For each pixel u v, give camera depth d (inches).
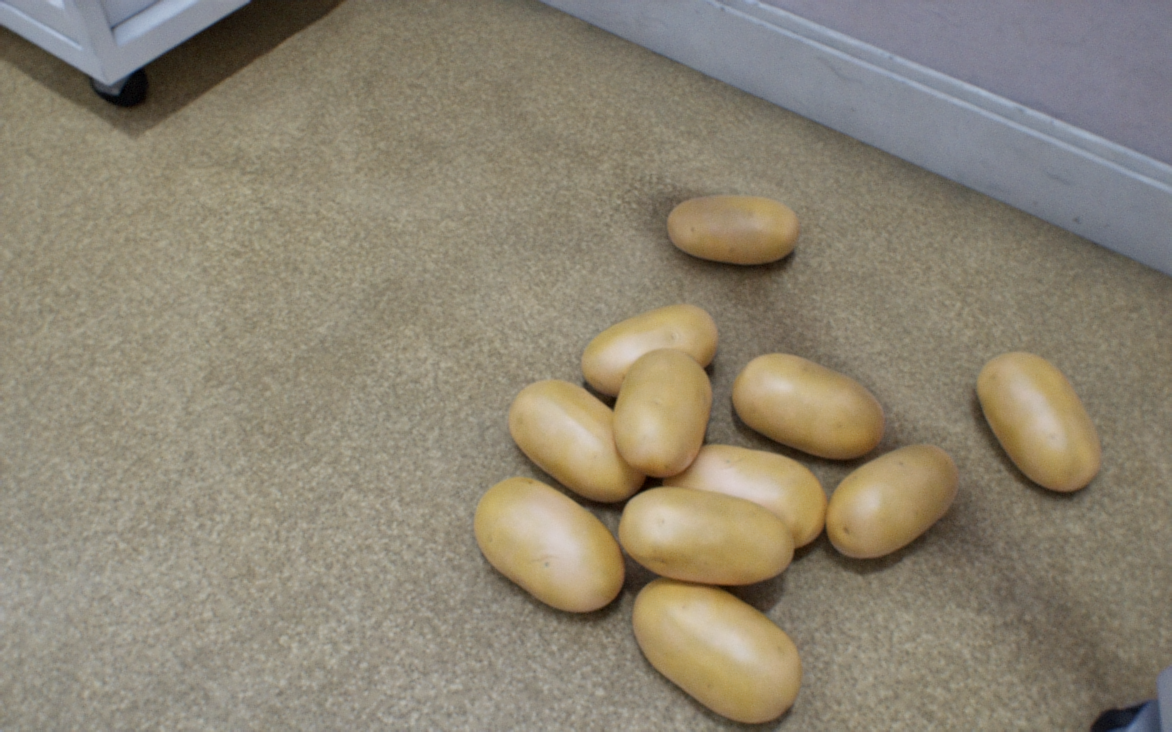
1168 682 20.68
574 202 34.18
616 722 23.23
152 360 29.36
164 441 27.63
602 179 34.96
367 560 25.58
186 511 26.30
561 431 25.82
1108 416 29.19
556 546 23.67
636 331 27.95
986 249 33.35
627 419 24.55
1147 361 30.54
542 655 24.16
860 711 23.58
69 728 22.74
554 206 34.03
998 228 33.99
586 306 31.23
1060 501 27.34
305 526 26.13
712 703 22.36
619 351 27.68
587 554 23.62
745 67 37.58
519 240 32.95
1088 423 26.71
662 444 24.12
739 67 37.74
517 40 39.90
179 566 25.32
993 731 23.37
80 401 28.37
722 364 29.95
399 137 35.99
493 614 24.77
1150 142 30.91
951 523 26.81
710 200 31.47
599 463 25.55
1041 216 34.29
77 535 25.77
